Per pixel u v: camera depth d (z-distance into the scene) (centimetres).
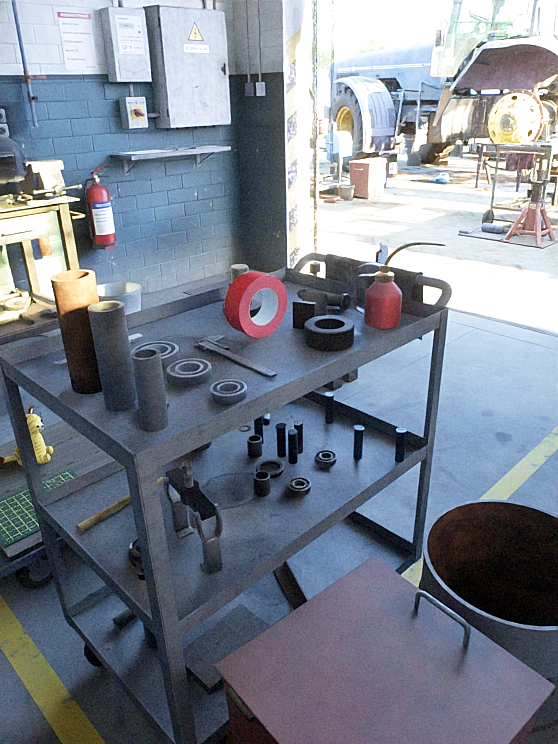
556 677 103.7
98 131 358.6
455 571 136.7
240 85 416.8
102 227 362.6
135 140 377.9
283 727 80.3
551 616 131.1
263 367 105.4
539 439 233.2
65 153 348.2
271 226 442.0
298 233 440.9
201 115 387.6
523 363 298.9
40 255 356.5
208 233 442.7
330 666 88.9
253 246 464.3
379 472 133.1
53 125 338.4
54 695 136.3
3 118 314.3
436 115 890.3
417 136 934.4
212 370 106.1
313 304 120.2
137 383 83.9
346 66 1075.6
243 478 132.2
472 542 133.7
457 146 1283.9
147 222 402.7
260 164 428.7
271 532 115.5
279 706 83.2
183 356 112.1
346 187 761.5
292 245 440.2
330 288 145.8
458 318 360.7
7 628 154.2
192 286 434.8
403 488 206.5
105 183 372.3
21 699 135.4
